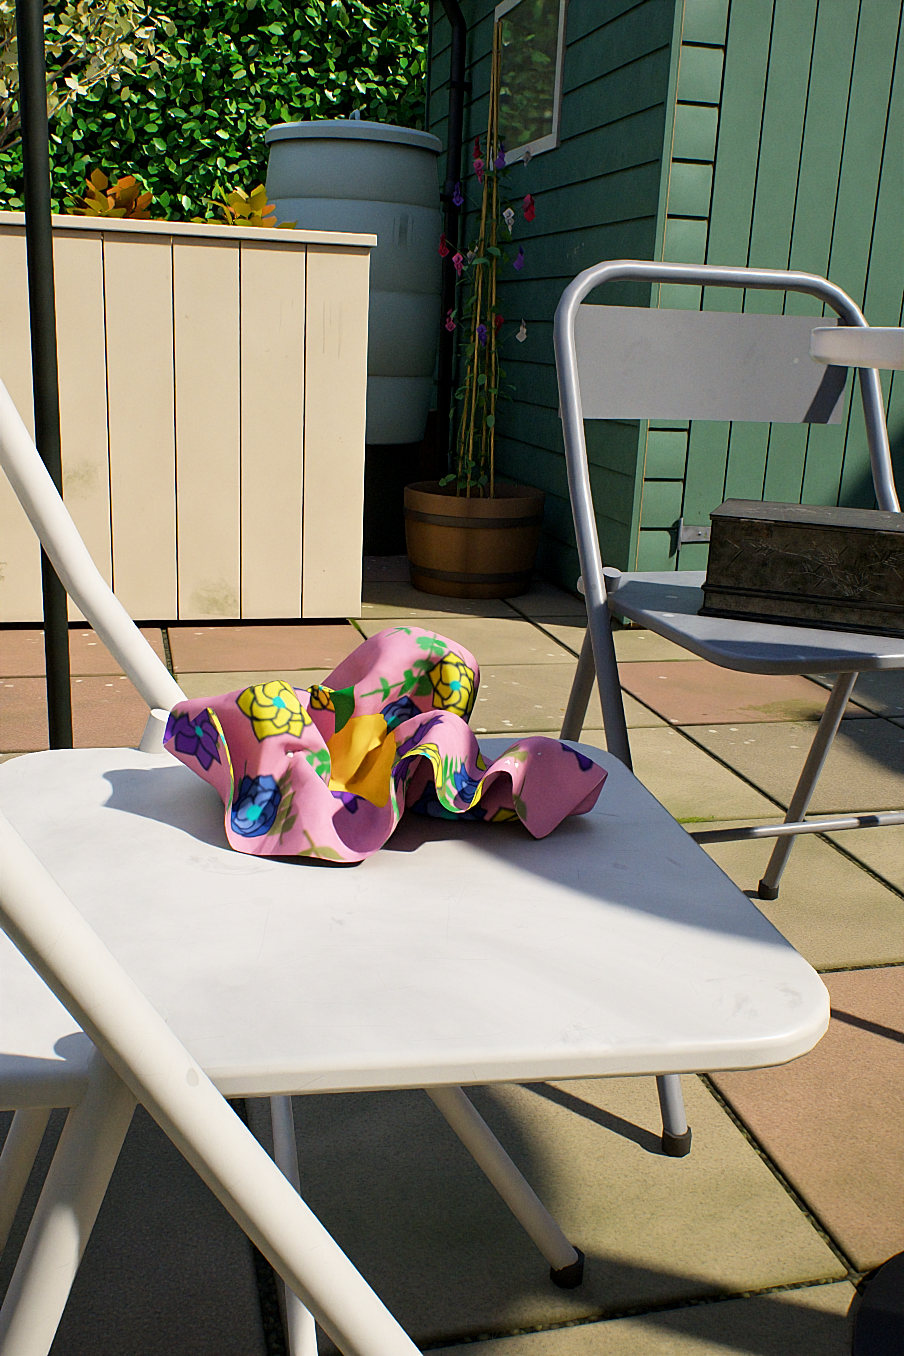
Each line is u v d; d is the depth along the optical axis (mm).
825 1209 1072
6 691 2409
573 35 3363
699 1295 972
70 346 2719
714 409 1444
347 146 3638
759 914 582
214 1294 950
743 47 2803
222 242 2738
